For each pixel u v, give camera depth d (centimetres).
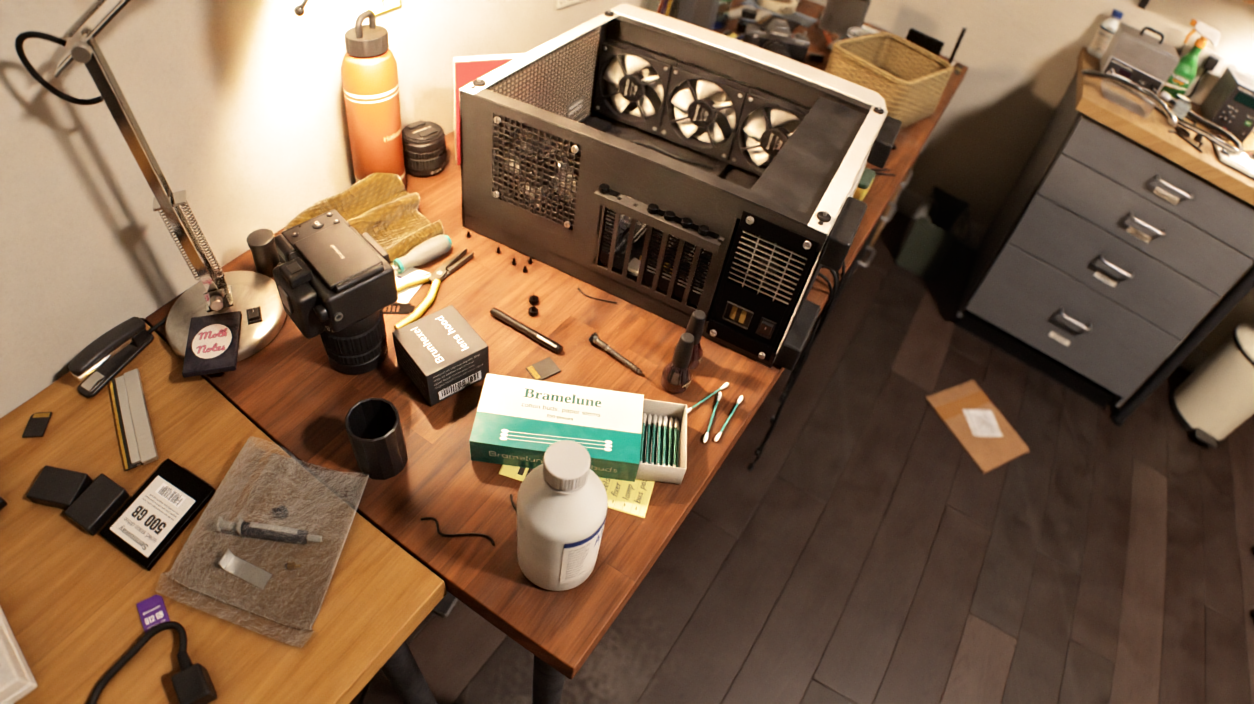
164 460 58.8
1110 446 186.2
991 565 152.2
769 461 163.8
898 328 205.6
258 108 72.3
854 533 153.4
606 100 105.7
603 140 70.4
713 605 136.6
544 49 84.2
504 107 72.8
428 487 62.6
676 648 129.1
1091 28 178.1
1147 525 167.3
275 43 69.5
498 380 68.3
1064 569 154.0
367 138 81.1
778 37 137.0
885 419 179.1
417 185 93.7
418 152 91.6
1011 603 145.6
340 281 58.6
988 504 164.7
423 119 99.7
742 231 70.0
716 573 141.7
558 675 72.8
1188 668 138.0
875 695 127.3
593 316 81.4
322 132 83.3
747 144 101.1
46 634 45.5
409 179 94.4
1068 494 170.8
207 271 64.5
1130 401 187.0
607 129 106.8
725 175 102.6
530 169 77.1
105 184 59.2
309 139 82.0
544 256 85.5
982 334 207.9
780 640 133.2
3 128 48.1
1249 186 133.0
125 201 62.3
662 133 104.6
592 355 77.2
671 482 67.1
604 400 68.8
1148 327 168.8
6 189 50.5
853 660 132.1
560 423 66.0
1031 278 181.9
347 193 83.7
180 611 49.7
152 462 58.3
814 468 164.4
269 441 62.7
